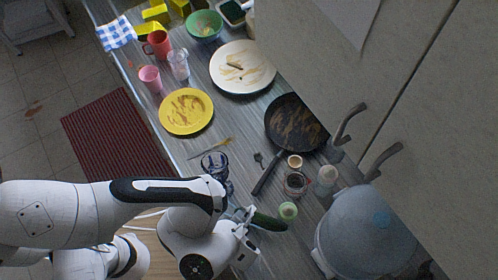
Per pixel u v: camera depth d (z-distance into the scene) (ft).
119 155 7.229
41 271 6.272
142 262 3.551
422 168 1.410
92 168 7.123
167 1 5.811
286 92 4.232
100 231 1.866
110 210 1.876
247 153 3.893
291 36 1.839
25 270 6.291
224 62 4.399
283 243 3.440
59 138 7.496
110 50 4.644
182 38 4.695
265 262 3.368
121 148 7.300
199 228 2.353
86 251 2.549
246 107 4.162
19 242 1.644
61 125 7.641
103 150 7.297
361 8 1.235
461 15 0.915
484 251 1.326
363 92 1.511
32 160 7.287
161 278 3.601
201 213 2.287
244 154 3.889
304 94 2.073
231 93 4.183
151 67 4.162
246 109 4.149
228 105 4.185
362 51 1.370
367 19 1.236
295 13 1.679
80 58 8.476
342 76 1.596
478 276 1.443
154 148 7.265
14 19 8.024
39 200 1.661
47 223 1.667
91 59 8.446
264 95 4.226
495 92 0.942
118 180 1.972
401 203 1.707
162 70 4.467
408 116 1.322
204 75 4.401
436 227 1.538
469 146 1.124
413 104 1.263
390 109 1.417
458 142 1.159
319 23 1.539
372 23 1.236
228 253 2.409
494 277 1.352
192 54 4.562
